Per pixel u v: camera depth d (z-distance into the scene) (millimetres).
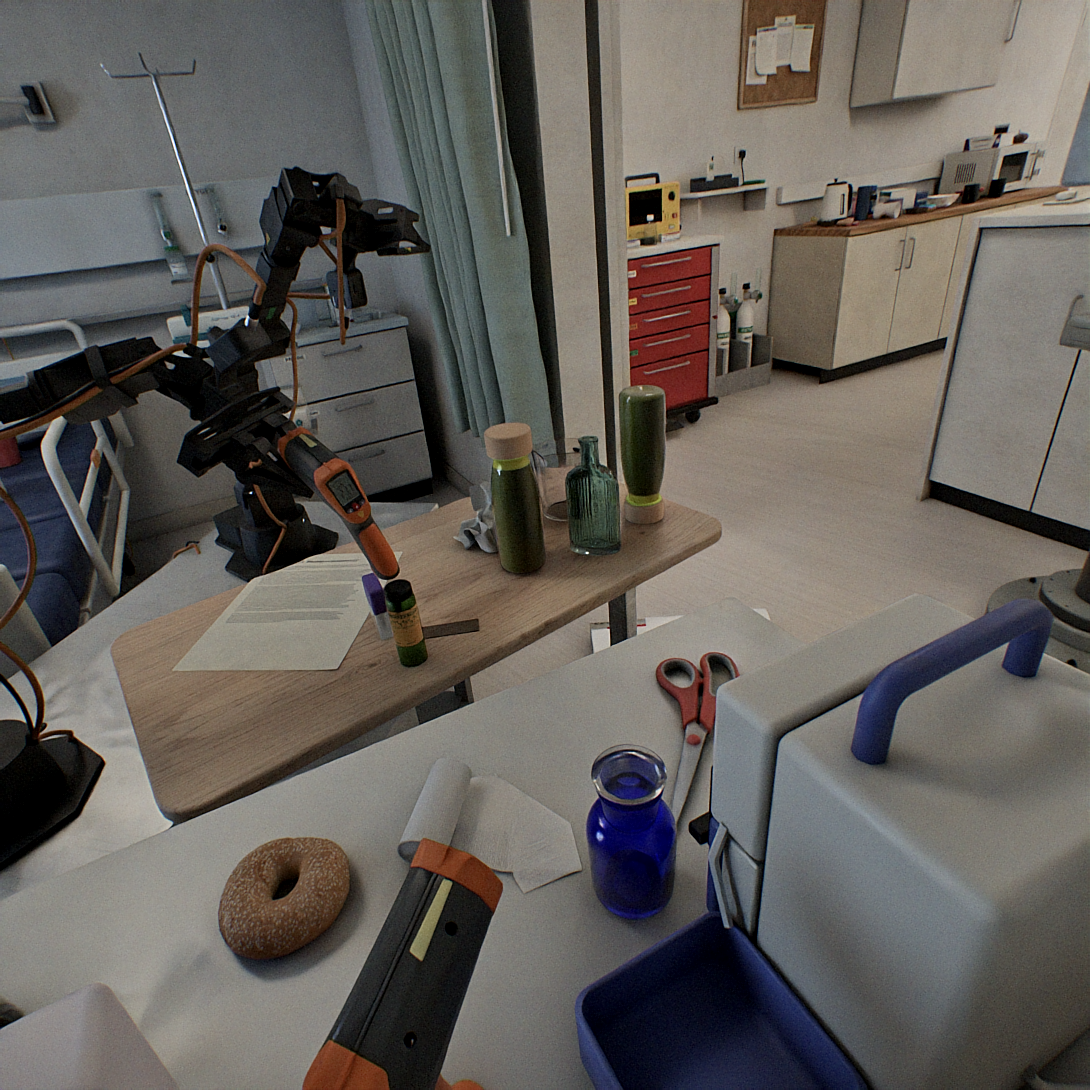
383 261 3264
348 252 866
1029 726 284
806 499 2880
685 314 3439
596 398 2117
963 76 4024
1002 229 2218
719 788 352
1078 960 283
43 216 2592
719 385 4191
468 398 2393
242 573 1236
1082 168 185
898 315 4220
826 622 2123
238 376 1087
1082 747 272
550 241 1846
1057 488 2301
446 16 1563
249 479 689
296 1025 400
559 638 2202
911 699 304
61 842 744
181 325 2171
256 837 523
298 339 2741
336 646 816
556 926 435
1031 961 249
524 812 515
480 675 2079
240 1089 375
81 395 643
